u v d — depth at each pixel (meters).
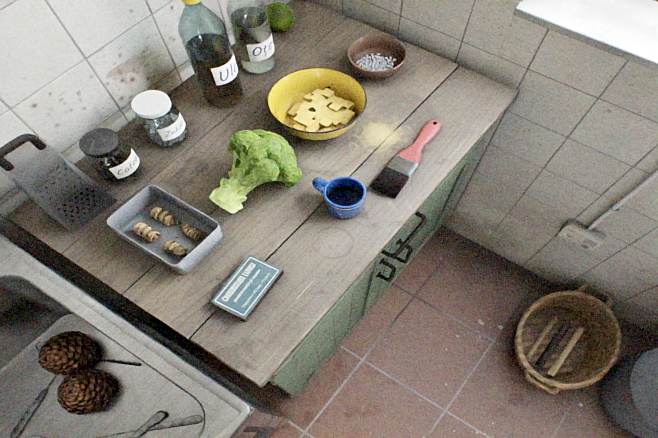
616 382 1.483
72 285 0.855
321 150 1.005
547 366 1.641
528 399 1.603
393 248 1.178
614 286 1.586
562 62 1.003
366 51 1.109
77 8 0.794
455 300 1.758
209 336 0.826
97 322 0.826
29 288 0.924
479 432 1.556
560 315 1.723
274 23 1.110
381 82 1.093
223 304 0.830
